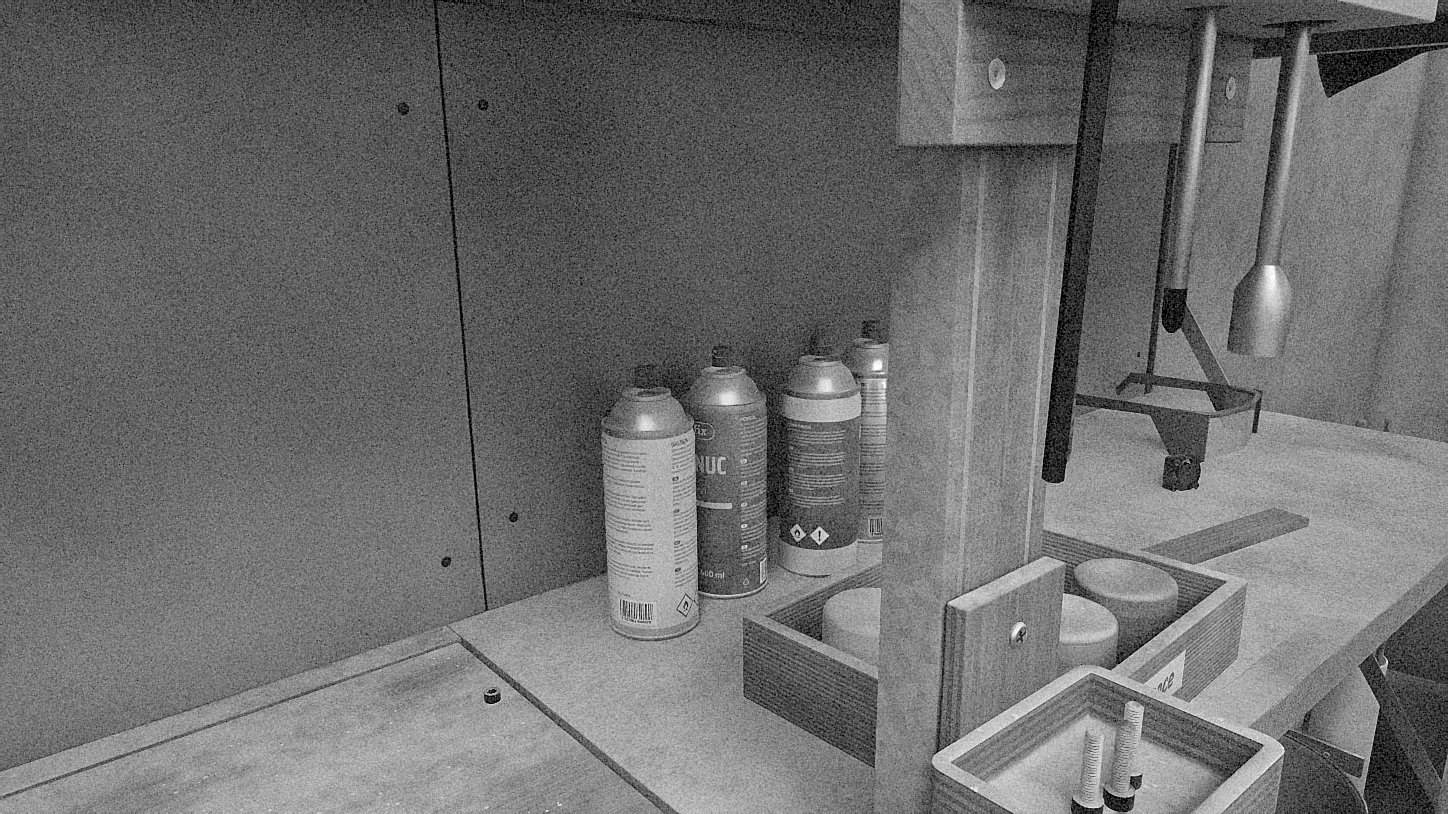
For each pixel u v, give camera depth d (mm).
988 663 335
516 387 685
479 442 675
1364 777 1321
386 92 589
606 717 571
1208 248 1394
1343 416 1905
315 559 617
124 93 505
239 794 507
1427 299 1894
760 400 696
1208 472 981
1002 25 237
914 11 236
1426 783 1152
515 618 696
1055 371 245
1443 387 1907
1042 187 319
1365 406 1979
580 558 750
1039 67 250
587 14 665
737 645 652
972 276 304
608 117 691
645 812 488
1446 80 1806
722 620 687
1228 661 611
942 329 308
